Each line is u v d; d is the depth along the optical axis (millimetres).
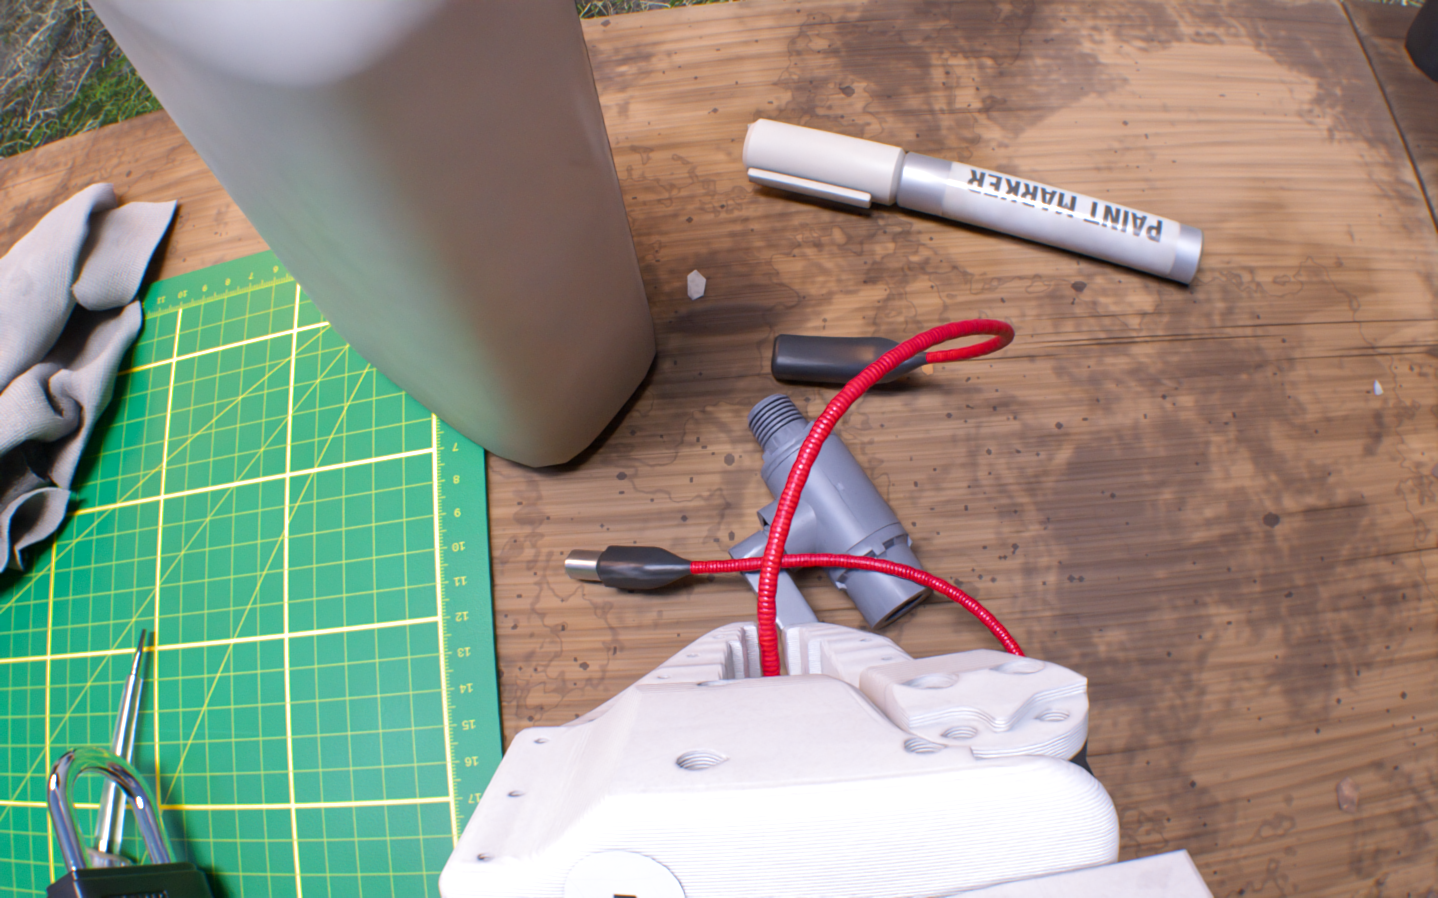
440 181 165
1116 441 274
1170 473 269
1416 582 246
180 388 320
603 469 292
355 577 288
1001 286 295
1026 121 314
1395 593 246
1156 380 278
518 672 275
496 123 166
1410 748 231
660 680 152
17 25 1780
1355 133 297
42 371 309
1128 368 281
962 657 117
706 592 276
